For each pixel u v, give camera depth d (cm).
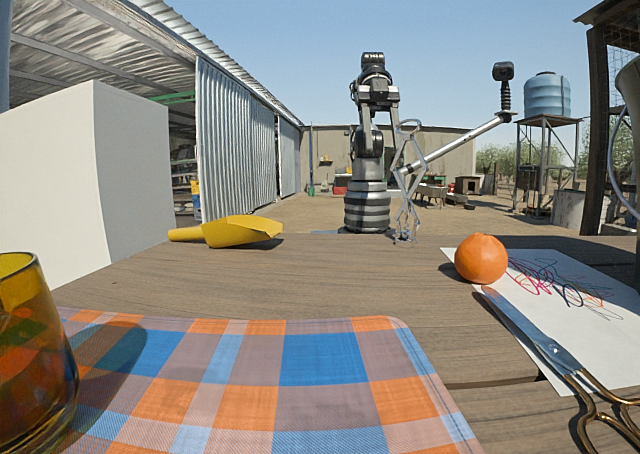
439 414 10.3
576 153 426.1
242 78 523.0
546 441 7.7
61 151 66.2
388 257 34.9
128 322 18.3
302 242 43.7
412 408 10.9
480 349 15.0
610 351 11.6
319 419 10.7
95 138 65.7
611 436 6.7
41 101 62.2
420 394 11.7
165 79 486.0
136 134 86.0
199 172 375.0
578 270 25.0
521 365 12.8
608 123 87.7
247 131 541.4
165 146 107.1
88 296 22.8
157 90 555.9
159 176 103.8
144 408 10.5
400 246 39.3
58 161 67.0
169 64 407.0
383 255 35.8
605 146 90.8
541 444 7.7
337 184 1204.3
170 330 17.8
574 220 362.4
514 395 10.7
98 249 73.6
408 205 38.7
